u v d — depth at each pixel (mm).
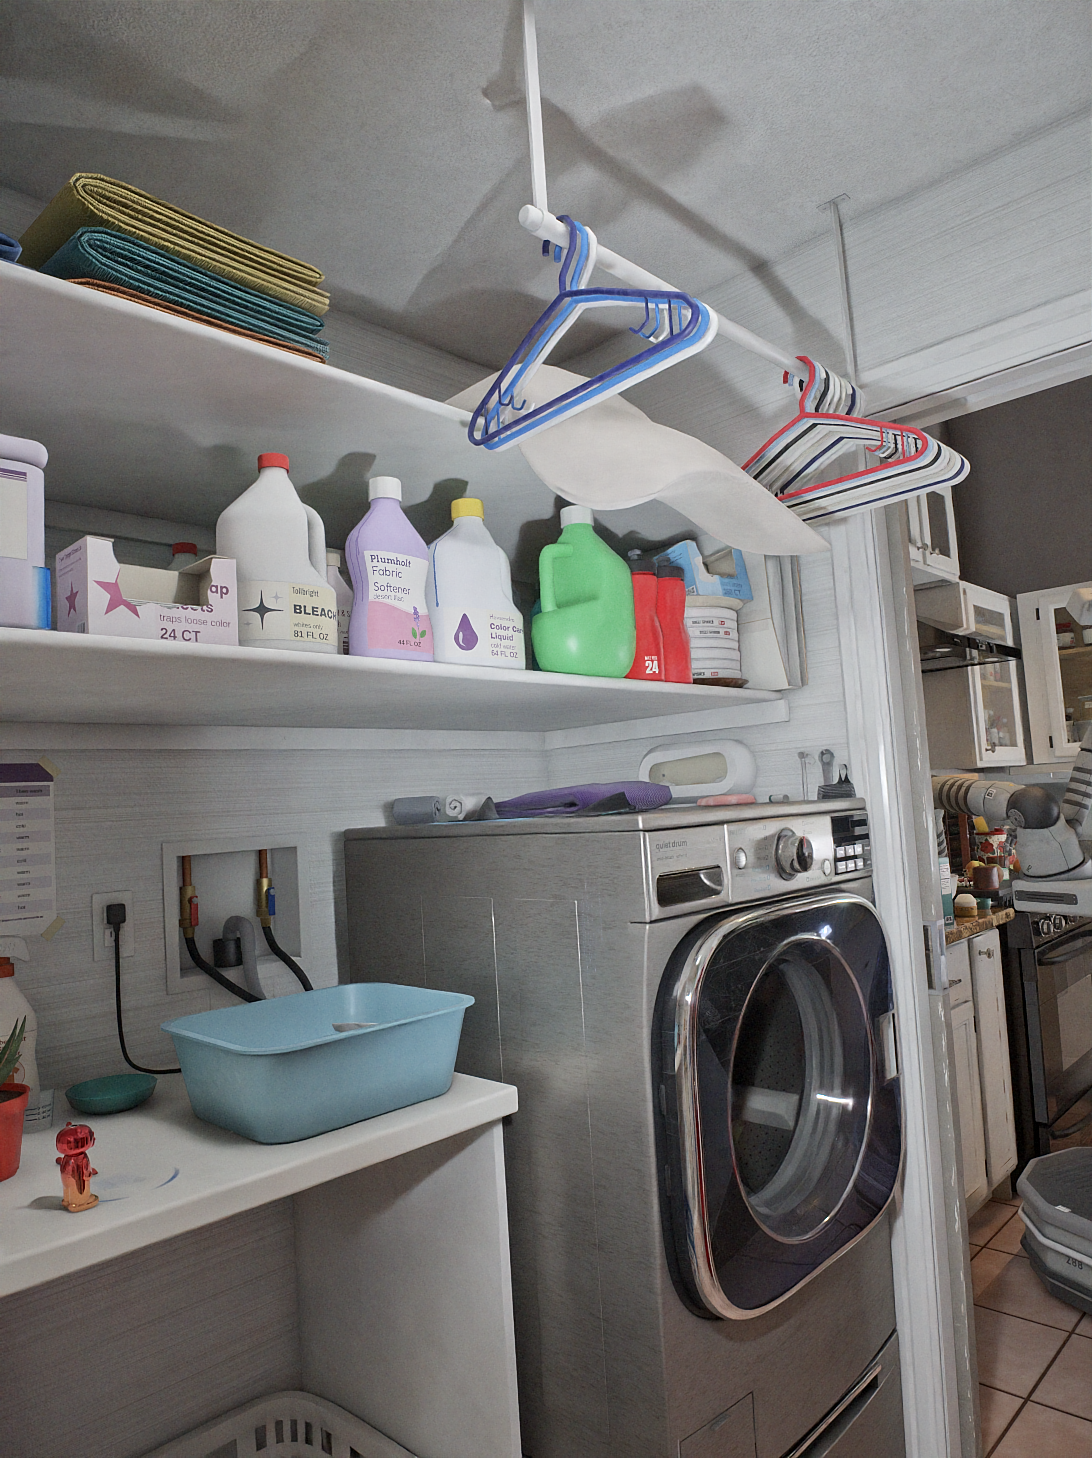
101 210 1110
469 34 1353
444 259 1924
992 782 2504
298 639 1184
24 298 988
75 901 1580
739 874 1459
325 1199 1723
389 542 1298
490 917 1512
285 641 1174
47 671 1077
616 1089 1327
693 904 1367
